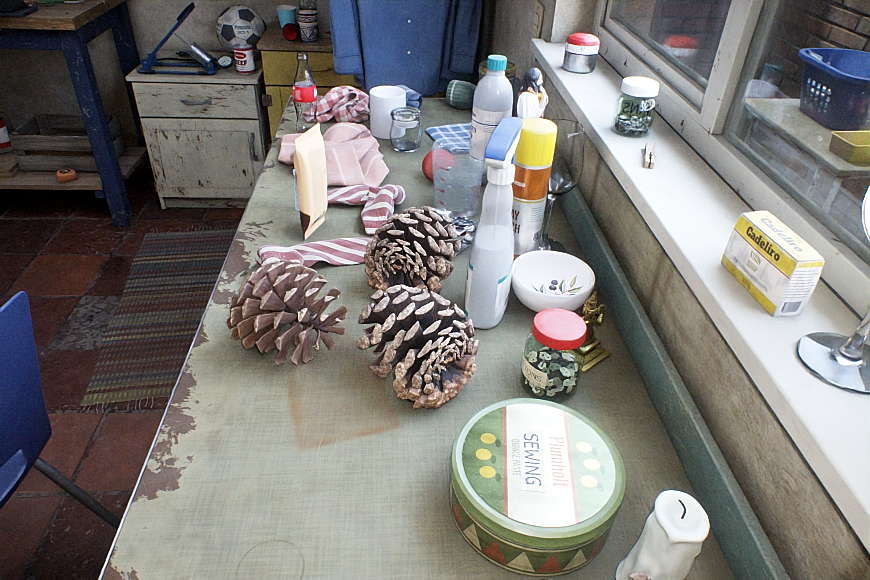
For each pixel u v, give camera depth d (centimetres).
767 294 58.3
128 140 306.8
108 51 289.1
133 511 61.3
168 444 68.2
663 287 78.6
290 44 253.4
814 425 47.0
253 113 267.3
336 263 97.9
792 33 304.5
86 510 162.4
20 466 121.1
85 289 240.0
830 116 229.9
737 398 61.9
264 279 74.3
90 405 191.5
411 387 71.8
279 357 77.4
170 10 280.6
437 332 72.1
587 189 109.0
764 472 57.4
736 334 56.6
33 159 271.3
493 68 112.3
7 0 222.1
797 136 224.8
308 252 98.5
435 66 207.1
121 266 253.5
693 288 64.6
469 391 76.6
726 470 60.8
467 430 62.9
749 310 58.7
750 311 58.6
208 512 61.5
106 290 240.0
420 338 70.7
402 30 201.0
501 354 82.4
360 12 195.5
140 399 194.7
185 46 289.8
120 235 272.7
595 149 104.7
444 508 63.0
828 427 46.9
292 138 133.8
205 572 56.5
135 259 257.7
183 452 67.4
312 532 60.2
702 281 62.8
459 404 74.8
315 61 257.2
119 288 241.4
